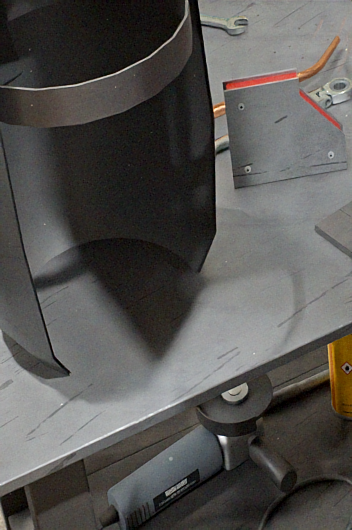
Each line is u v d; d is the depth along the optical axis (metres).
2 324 0.920
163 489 1.657
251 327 0.931
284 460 1.655
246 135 1.056
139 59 0.985
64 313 0.984
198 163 0.976
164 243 1.032
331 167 1.075
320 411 1.788
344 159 1.072
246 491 1.691
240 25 1.328
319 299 0.944
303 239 1.008
